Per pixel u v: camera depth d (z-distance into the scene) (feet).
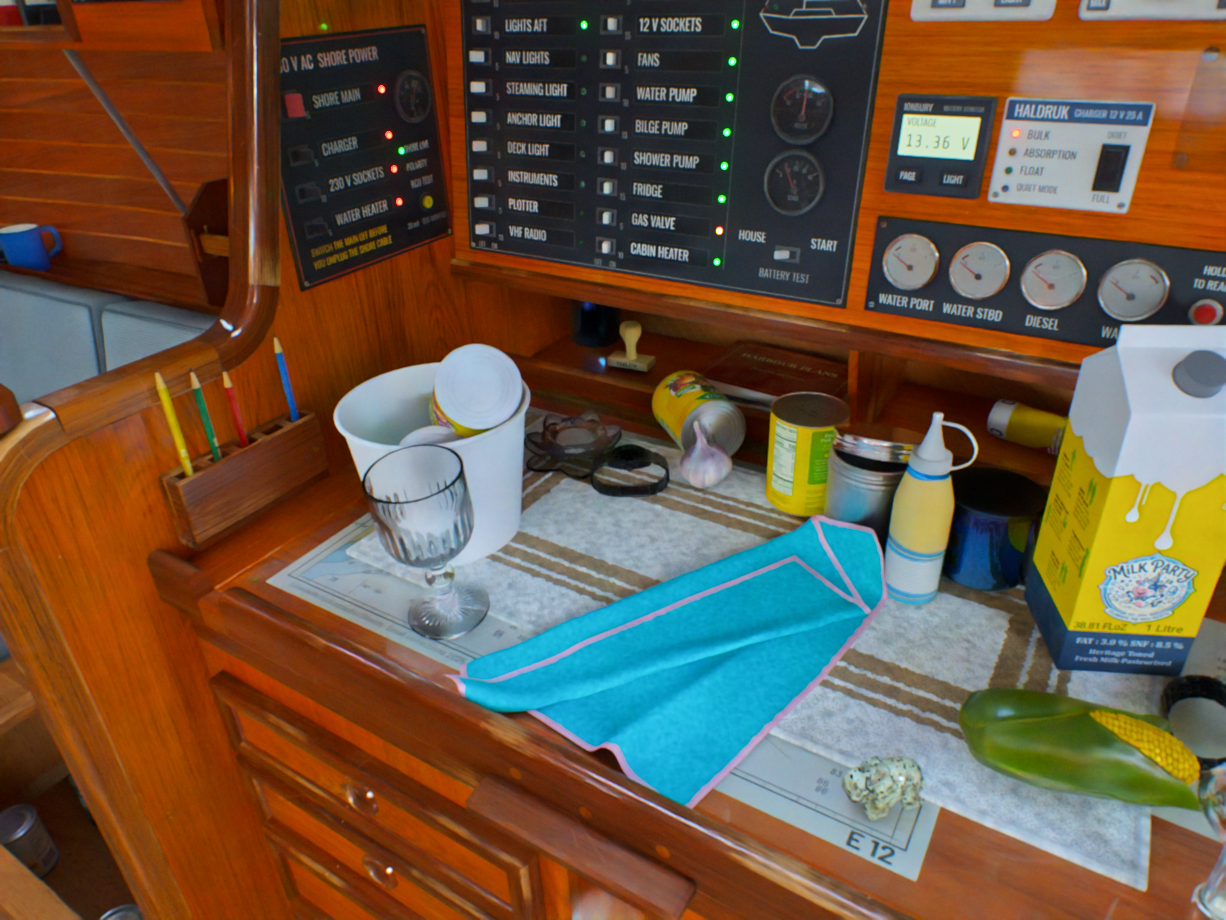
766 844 1.791
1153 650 2.095
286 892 3.352
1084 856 1.716
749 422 3.320
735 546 2.670
